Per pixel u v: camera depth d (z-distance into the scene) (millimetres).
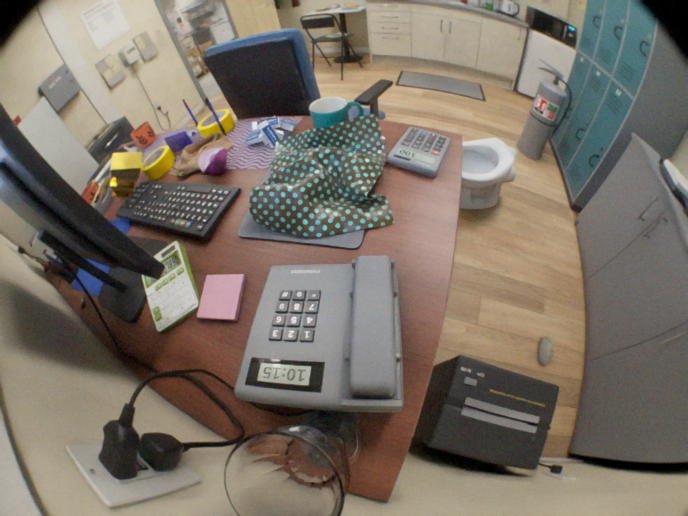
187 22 3413
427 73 2046
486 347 993
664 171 326
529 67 1448
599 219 859
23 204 120
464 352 1001
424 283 365
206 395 339
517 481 409
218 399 329
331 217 408
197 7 2993
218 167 496
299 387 261
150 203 514
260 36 451
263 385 265
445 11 1320
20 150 65
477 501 288
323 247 410
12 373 87
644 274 509
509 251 1148
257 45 461
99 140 1144
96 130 1257
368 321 261
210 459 230
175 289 393
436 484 370
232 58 527
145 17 935
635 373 469
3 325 117
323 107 468
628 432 392
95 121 1200
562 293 1016
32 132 377
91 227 178
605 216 803
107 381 259
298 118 583
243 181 506
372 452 285
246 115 796
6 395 61
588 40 470
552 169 1343
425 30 1616
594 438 569
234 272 415
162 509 107
